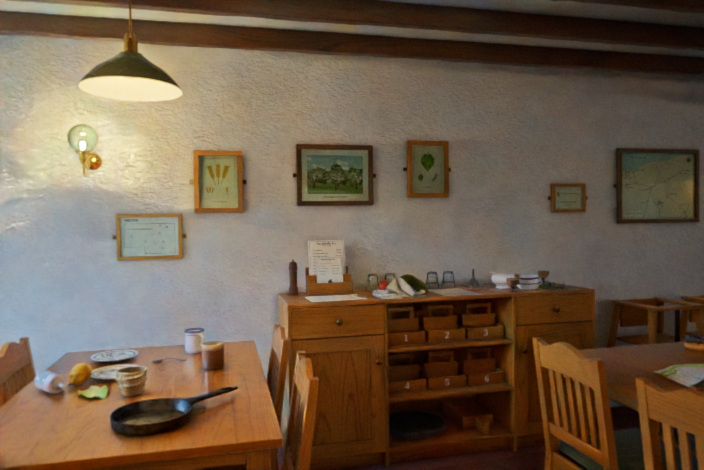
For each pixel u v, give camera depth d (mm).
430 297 2883
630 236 3706
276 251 3154
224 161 3061
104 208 2934
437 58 3086
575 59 3277
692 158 3798
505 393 3097
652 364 2006
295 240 3177
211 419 1507
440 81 3365
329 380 2772
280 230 3155
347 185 3229
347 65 3227
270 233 3143
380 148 3283
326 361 2766
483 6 2614
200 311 3061
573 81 3581
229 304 3098
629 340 3403
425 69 3339
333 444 2776
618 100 3664
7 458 1272
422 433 2933
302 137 3174
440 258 3388
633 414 3562
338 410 2786
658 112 3739
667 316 3792
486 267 3462
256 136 3114
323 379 2765
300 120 3169
